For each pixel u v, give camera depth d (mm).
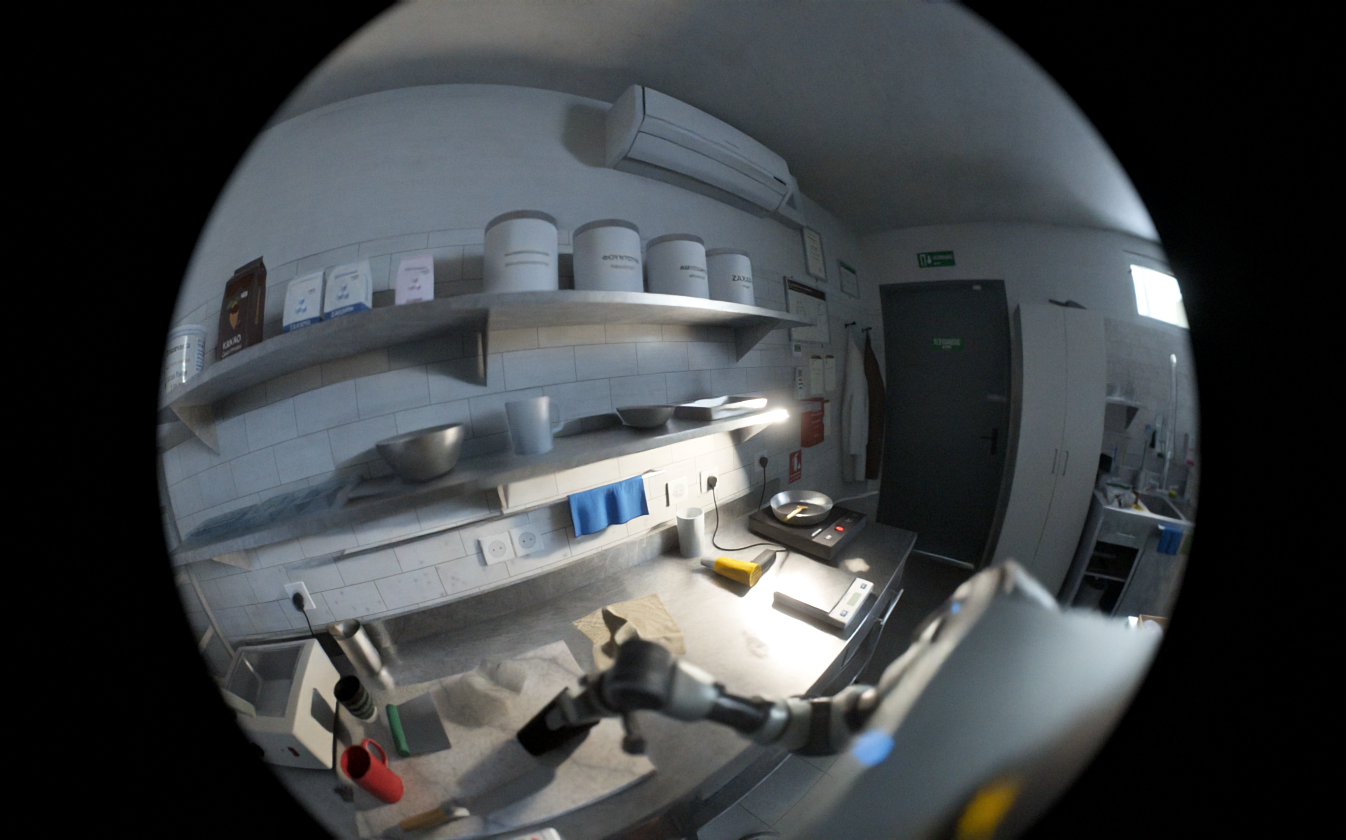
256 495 284
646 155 743
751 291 927
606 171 781
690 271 774
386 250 465
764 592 829
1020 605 90
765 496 1417
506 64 380
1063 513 863
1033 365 964
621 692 265
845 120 734
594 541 949
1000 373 1418
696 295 794
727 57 493
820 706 331
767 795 699
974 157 615
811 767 786
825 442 1780
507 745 347
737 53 470
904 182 1079
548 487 842
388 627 531
